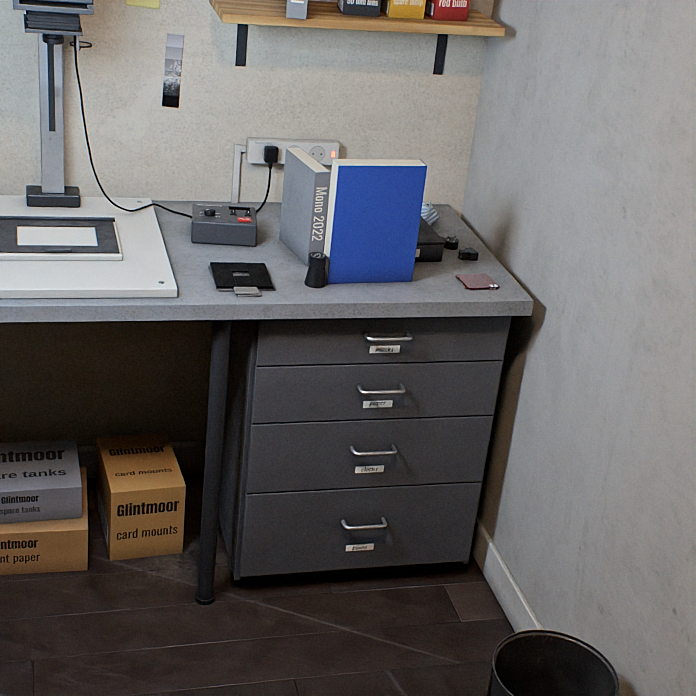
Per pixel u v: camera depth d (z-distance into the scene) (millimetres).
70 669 2666
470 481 2946
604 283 2466
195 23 2861
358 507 2899
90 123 2907
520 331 2882
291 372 2685
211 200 3066
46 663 2677
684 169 2169
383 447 2838
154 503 2978
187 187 3036
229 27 2884
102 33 2821
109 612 2844
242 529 2863
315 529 2898
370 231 2641
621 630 2433
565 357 2648
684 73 2166
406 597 3002
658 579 2287
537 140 2770
